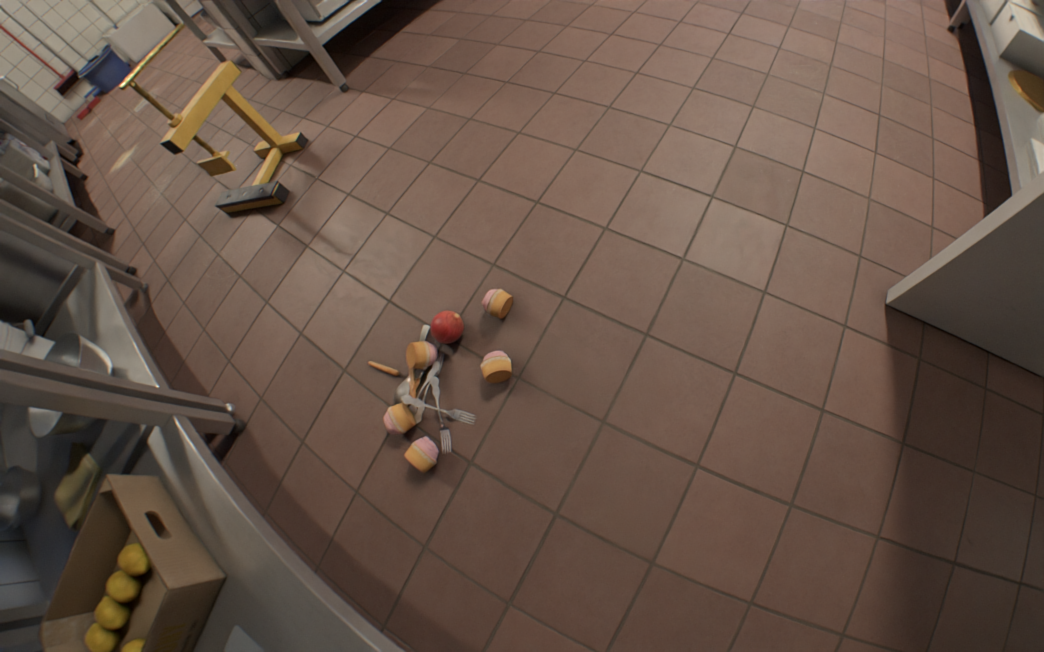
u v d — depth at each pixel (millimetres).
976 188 924
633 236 874
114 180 1175
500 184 957
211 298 844
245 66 1459
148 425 500
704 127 1023
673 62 1164
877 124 1035
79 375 367
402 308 815
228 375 743
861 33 1274
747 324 775
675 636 529
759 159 968
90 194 1158
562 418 706
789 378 723
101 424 488
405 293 830
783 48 1205
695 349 757
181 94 1449
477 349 769
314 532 597
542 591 568
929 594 520
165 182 1106
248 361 760
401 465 665
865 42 1244
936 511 587
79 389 350
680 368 741
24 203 681
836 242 854
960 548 549
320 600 395
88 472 428
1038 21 866
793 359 739
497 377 707
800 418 688
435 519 622
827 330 762
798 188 926
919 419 669
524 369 750
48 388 296
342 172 1018
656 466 663
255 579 397
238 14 1007
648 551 598
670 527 616
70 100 1688
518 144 1018
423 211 932
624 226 887
